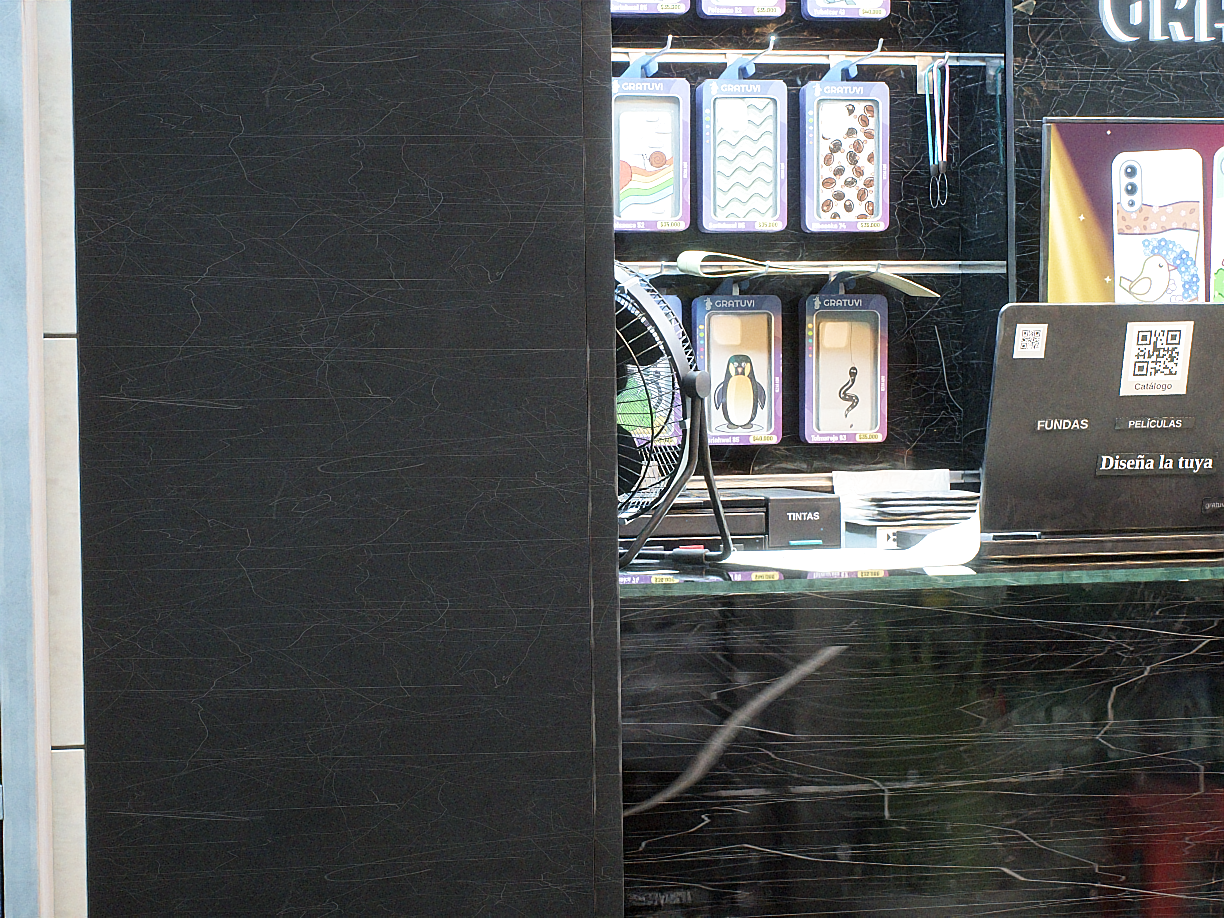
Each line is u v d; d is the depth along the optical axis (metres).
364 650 1.917
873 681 2.121
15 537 1.454
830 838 2.116
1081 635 2.157
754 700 2.102
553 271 1.941
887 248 3.539
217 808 1.898
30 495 1.456
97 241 1.874
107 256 1.875
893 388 3.544
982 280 3.477
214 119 1.889
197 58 1.886
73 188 1.871
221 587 1.896
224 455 1.895
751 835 2.103
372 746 1.920
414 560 1.924
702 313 3.442
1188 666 2.176
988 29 3.437
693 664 2.091
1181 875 2.178
